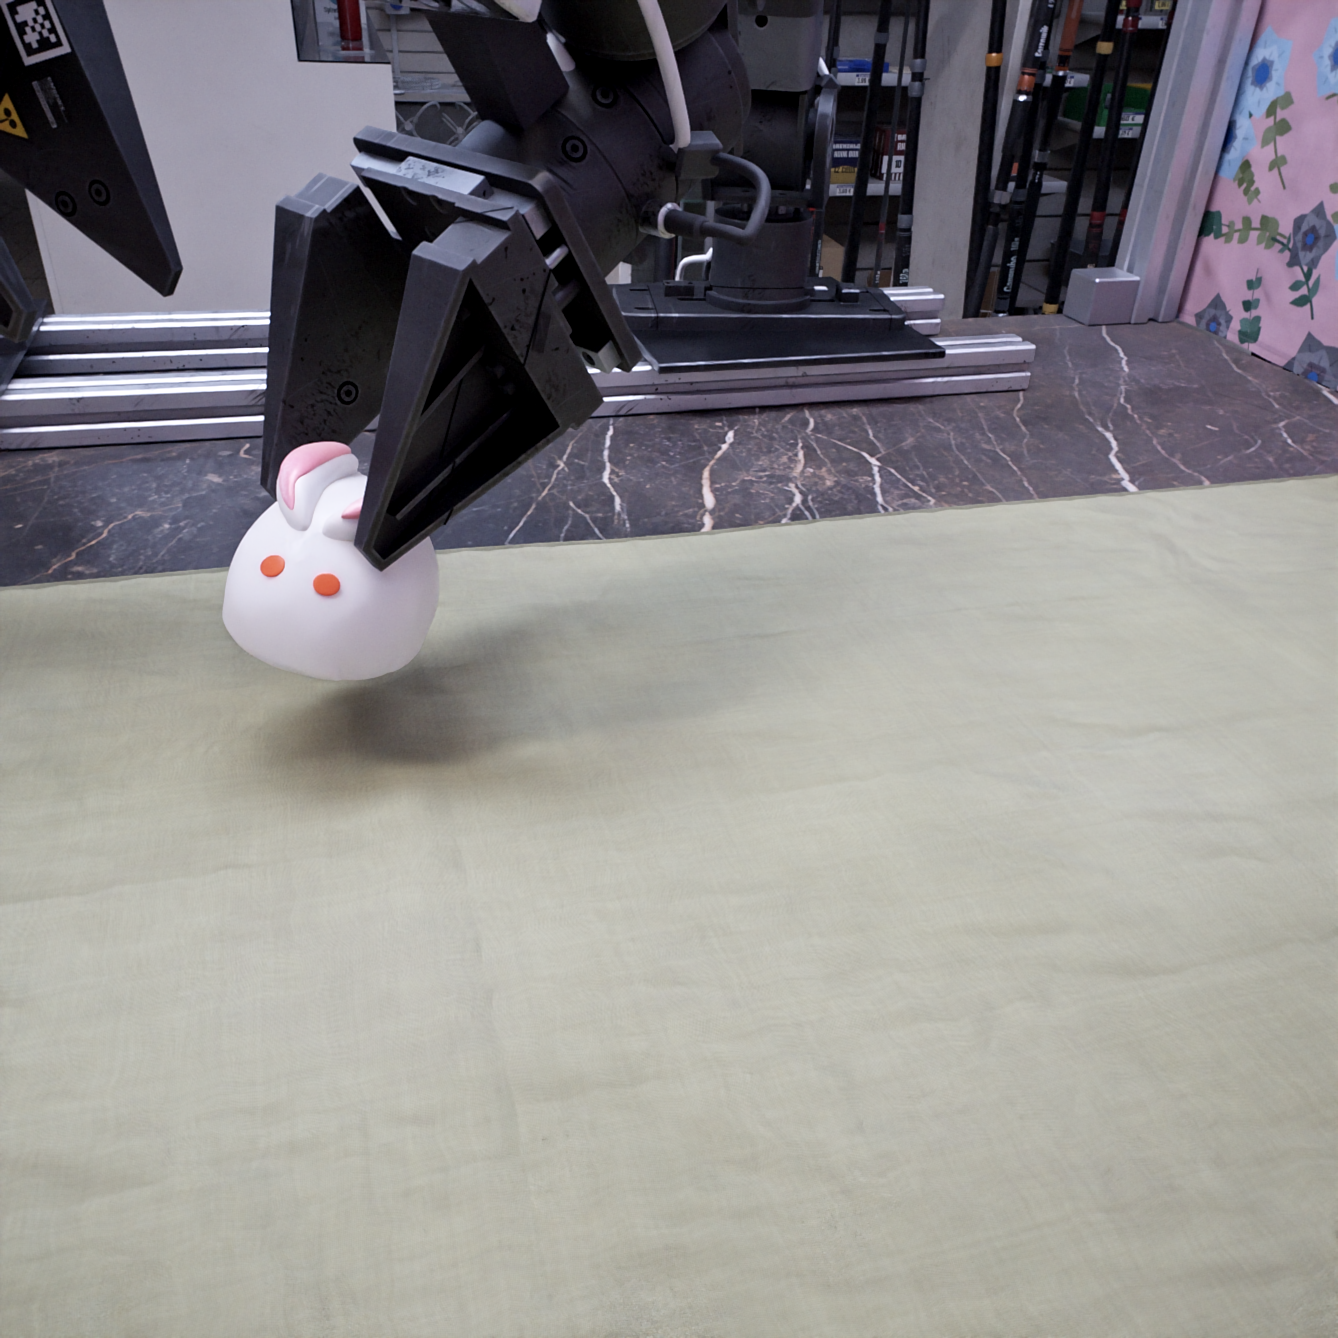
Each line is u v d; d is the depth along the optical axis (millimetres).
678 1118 298
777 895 369
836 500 635
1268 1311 263
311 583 372
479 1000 327
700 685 471
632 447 690
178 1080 303
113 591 519
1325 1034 330
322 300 391
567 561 560
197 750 422
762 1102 303
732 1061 314
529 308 349
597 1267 264
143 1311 254
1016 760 435
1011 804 413
